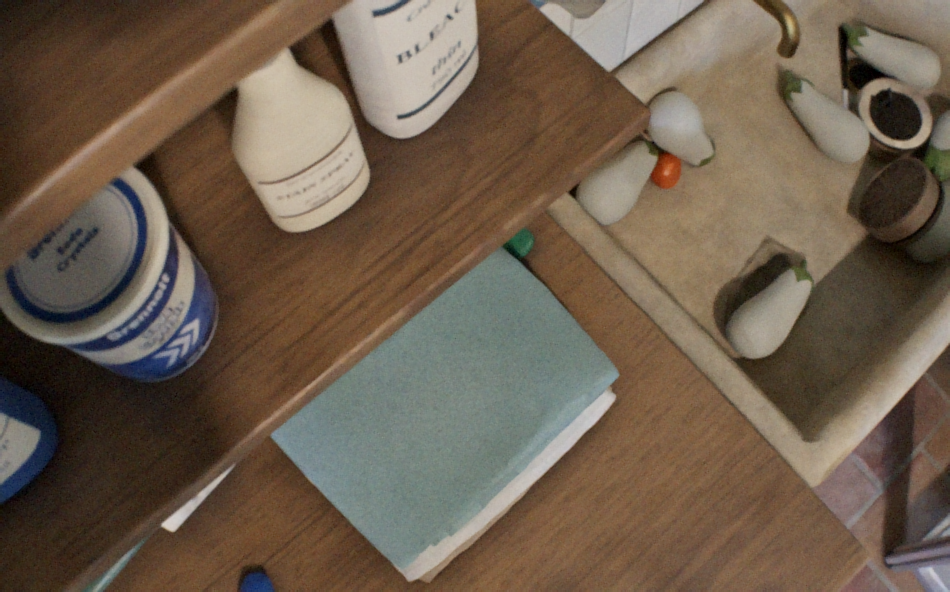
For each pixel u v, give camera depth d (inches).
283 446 33.64
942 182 48.48
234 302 23.19
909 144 49.41
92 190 11.06
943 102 52.34
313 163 20.89
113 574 35.00
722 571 35.34
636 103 24.65
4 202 10.27
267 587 35.16
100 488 21.67
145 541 36.61
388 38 20.00
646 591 35.24
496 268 34.75
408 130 24.03
